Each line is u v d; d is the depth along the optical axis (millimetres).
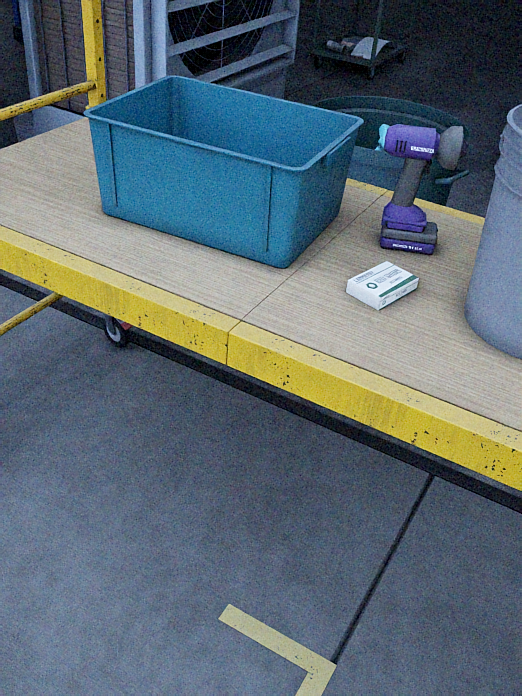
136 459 2127
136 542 1886
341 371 1154
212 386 2426
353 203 1671
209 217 1401
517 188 1091
